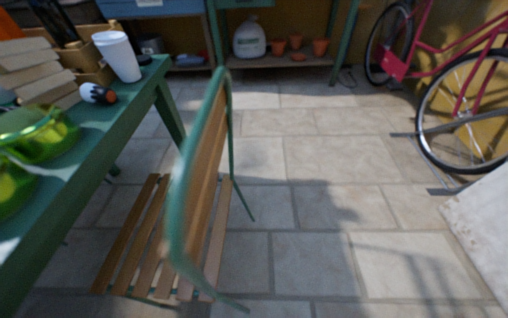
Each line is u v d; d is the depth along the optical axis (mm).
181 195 179
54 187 371
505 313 772
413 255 925
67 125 435
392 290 839
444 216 1022
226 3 1485
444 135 1447
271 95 1935
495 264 799
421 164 1281
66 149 435
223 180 713
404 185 1182
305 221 1061
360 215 1070
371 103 1762
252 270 915
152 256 549
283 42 1842
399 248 949
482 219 845
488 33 929
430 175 1221
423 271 880
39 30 715
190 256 273
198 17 2008
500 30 866
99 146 456
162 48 2027
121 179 1316
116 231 1076
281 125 1617
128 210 1158
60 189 368
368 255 935
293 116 1690
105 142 474
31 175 375
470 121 1062
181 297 482
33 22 1593
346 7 1846
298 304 822
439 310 787
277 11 1953
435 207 1079
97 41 538
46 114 406
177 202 176
